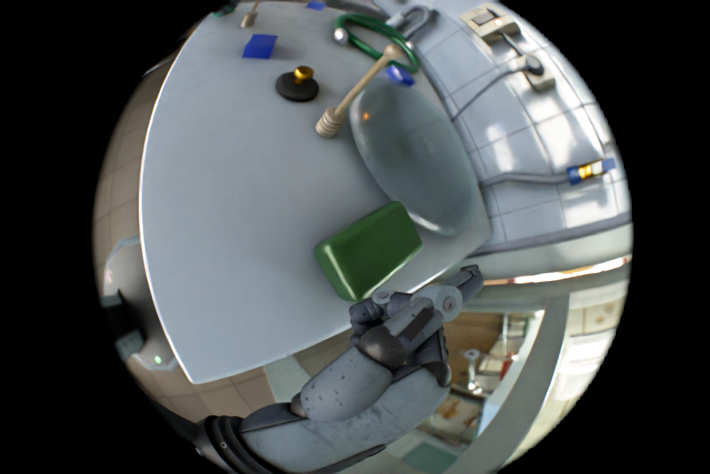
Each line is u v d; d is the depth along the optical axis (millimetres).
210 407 549
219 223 124
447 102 396
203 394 559
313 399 53
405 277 204
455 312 72
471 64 302
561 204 257
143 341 325
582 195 210
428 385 56
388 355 62
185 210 110
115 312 221
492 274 417
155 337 378
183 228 108
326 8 238
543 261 306
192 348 94
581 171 173
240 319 121
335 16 243
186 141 111
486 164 376
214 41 116
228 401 623
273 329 132
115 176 417
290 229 153
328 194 175
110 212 404
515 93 258
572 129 185
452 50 317
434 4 256
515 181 308
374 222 155
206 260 115
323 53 203
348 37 228
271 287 138
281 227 149
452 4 220
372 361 60
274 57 163
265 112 153
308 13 207
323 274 161
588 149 168
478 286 77
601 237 179
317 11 221
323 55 202
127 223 496
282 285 142
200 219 116
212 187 123
